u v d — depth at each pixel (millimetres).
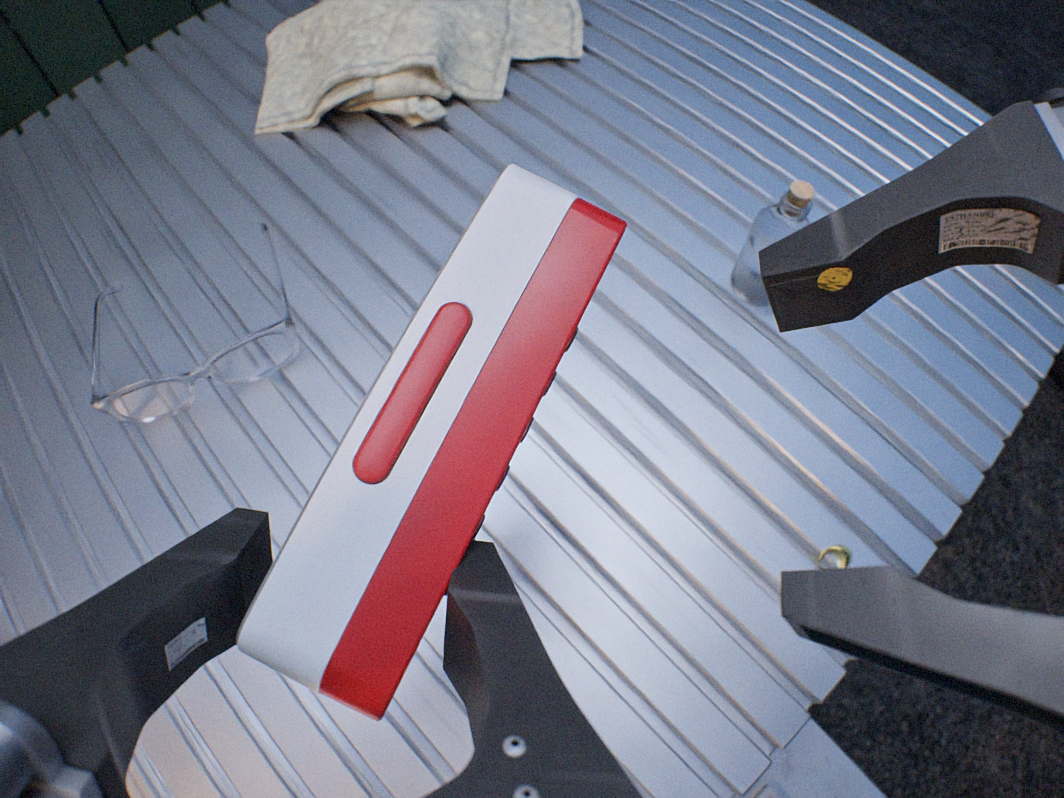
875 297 155
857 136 519
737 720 331
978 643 91
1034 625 88
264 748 319
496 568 145
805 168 495
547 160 504
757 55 562
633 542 364
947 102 545
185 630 126
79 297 445
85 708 91
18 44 698
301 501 388
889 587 103
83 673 97
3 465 398
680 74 547
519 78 542
